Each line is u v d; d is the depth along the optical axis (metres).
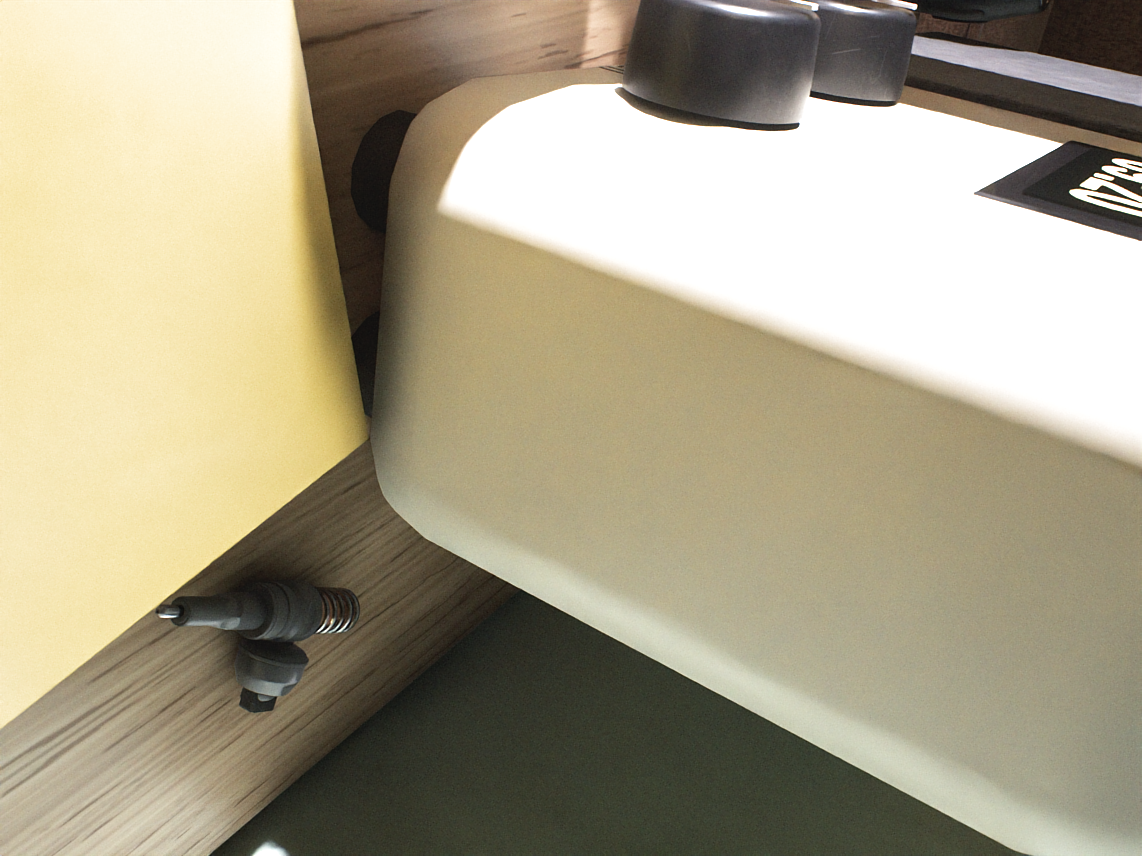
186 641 0.194
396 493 0.188
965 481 0.128
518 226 0.153
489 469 0.169
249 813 0.232
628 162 0.146
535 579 0.175
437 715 0.270
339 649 0.237
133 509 0.142
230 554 0.195
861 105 0.190
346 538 0.224
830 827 0.253
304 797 0.245
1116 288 0.121
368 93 0.181
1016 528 0.127
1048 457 0.122
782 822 0.253
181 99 0.124
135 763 0.195
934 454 0.129
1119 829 0.135
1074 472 0.121
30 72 0.108
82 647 0.143
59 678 0.142
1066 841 0.140
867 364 0.131
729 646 0.155
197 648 0.197
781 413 0.139
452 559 0.265
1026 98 0.221
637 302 0.145
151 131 0.123
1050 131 0.199
